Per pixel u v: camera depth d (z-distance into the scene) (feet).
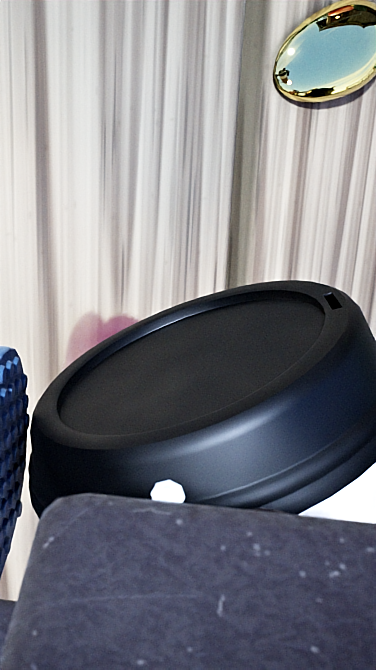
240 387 0.403
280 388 0.371
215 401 0.400
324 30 0.739
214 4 0.697
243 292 0.506
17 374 0.427
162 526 0.172
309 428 0.369
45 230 0.685
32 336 0.713
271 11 0.736
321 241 0.857
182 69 0.702
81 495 0.182
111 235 0.720
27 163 0.656
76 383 0.494
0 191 0.652
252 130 0.783
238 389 0.402
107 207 0.709
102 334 0.741
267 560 0.165
